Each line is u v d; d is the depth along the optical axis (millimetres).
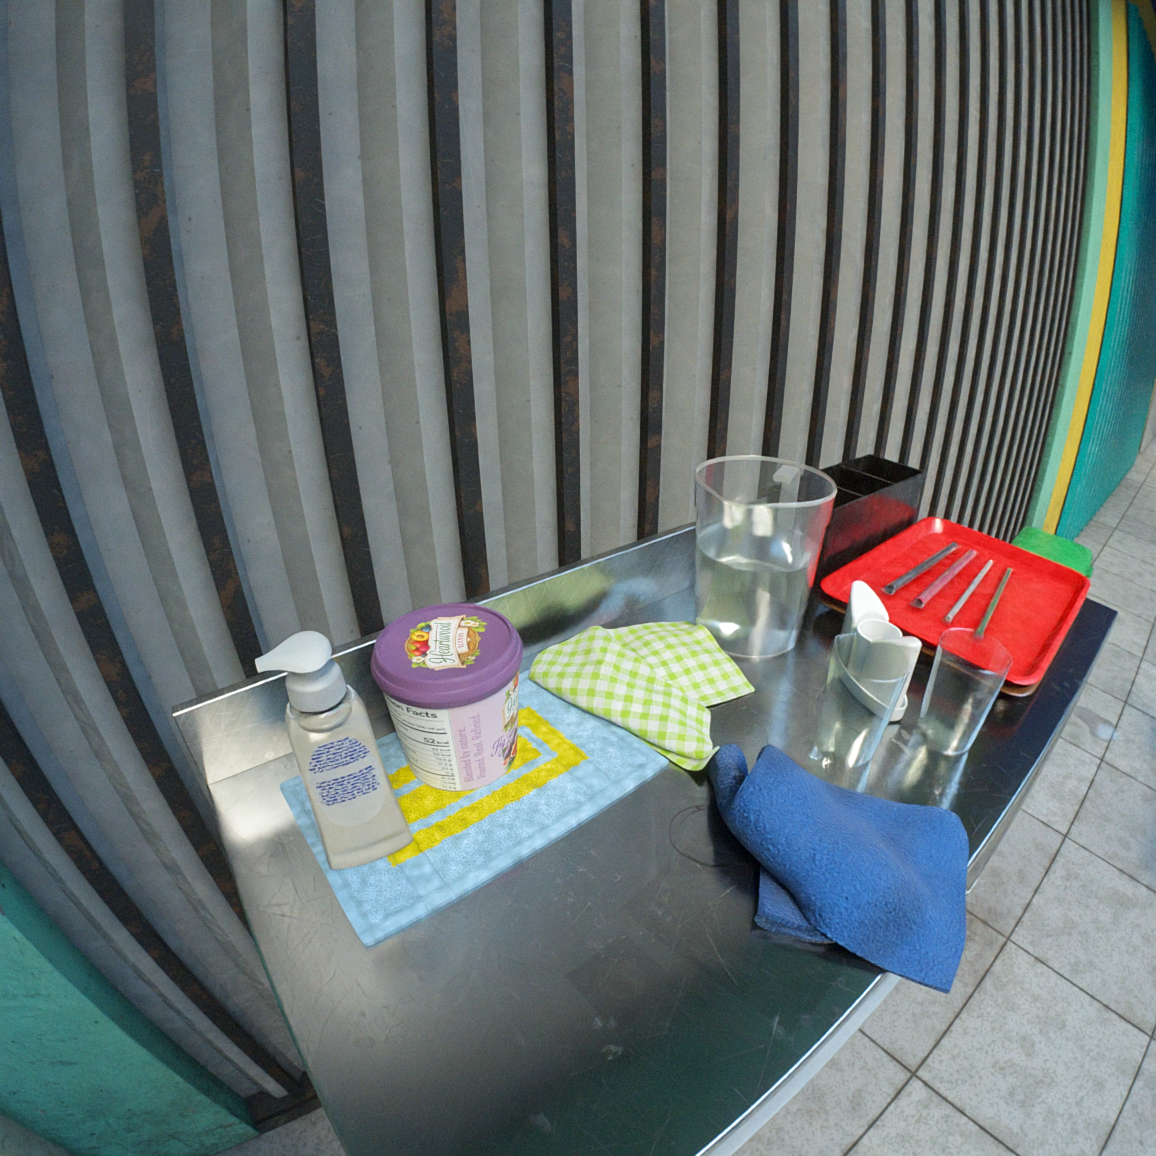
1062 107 1150
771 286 746
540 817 451
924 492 1319
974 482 1520
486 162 500
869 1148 733
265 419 480
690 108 574
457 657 440
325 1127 794
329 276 435
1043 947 996
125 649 474
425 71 408
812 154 701
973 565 761
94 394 394
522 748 516
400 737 464
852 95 705
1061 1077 750
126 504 442
